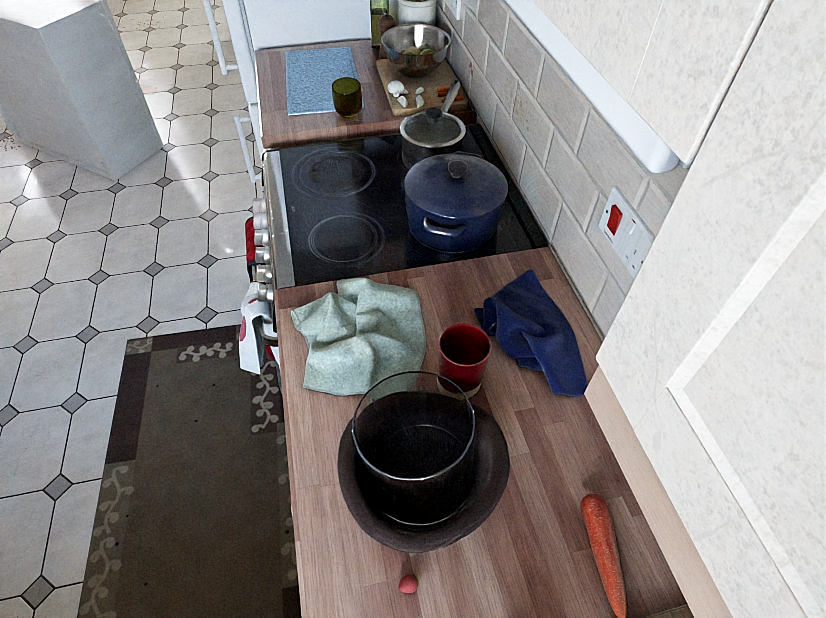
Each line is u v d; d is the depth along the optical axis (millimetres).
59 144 2770
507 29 1181
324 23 1733
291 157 1356
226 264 2351
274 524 1636
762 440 238
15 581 1530
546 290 1062
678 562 324
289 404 893
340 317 971
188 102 3215
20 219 2528
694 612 316
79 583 1531
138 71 3456
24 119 2761
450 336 880
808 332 206
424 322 1007
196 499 1683
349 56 1680
